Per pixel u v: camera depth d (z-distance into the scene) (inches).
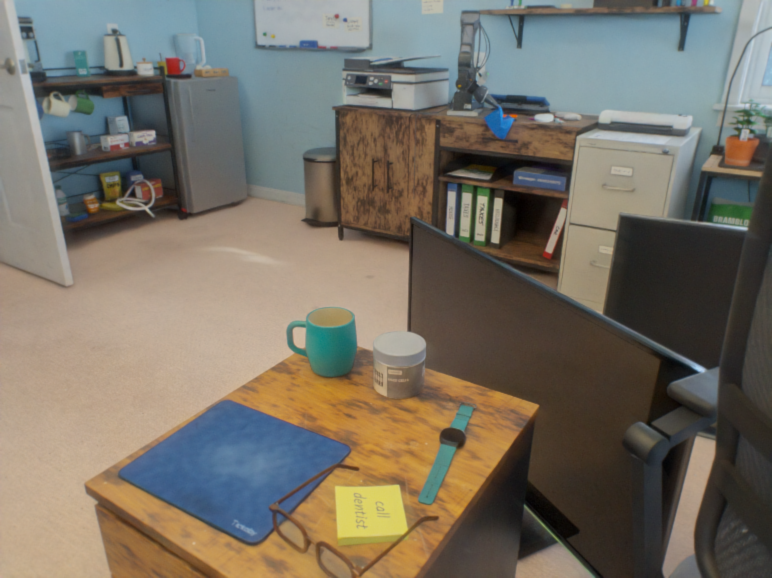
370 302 103.83
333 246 131.08
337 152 127.09
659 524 30.12
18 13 124.43
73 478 62.36
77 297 104.93
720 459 25.13
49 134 135.06
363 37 134.55
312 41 140.06
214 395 76.83
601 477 46.57
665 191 89.30
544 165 115.41
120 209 136.05
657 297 69.90
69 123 138.30
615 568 46.87
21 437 68.61
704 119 103.97
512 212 118.76
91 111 124.30
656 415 40.63
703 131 104.64
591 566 49.39
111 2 140.36
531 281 50.18
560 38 112.50
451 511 27.18
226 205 161.69
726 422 23.97
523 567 52.32
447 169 116.83
